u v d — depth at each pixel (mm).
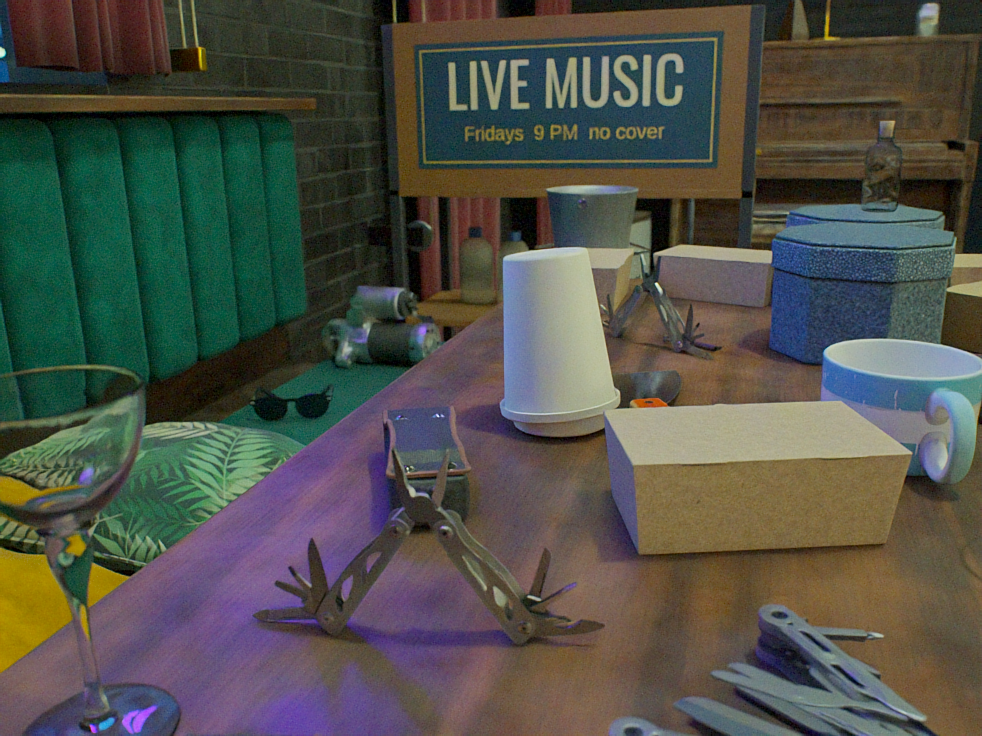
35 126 1346
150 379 1674
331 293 2555
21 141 1313
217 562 486
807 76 4734
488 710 361
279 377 2147
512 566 475
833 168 4588
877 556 476
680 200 5084
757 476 469
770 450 476
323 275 2501
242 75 2052
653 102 2053
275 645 408
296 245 2126
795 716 347
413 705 365
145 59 1562
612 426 518
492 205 3415
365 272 2771
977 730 342
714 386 774
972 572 457
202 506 1051
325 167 2473
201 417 1872
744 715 327
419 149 2245
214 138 1780
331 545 503
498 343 934
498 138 2180
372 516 538
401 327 1887
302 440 1487
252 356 2112
